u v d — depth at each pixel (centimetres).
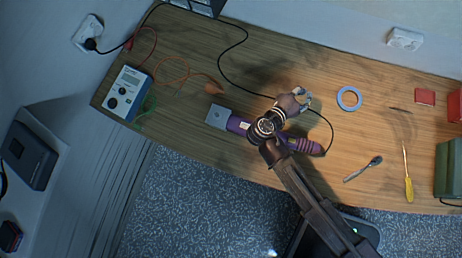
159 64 97.1
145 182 130.2
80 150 76.6
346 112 98.7
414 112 102.0
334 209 55.1
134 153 120.7
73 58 72.0
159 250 104.5
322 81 105.6
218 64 102.1
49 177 39.9
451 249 124.7
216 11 88.5
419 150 91.8
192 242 113.5
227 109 84.3
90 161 82.7
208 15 89.1
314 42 117.0
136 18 107.5
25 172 35.1
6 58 43.5
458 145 80.4
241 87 97.9
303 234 112.0
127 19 101.0
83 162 78.0
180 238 113.3
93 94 84.8
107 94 80.3
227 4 110.8
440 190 76.3
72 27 69.9
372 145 91.5
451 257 120.6
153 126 82.2
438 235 132.1
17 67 47.6
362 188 80.8
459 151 79.0
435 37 94.5
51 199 55.9
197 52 104.3
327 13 98.9
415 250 125.3
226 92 96.2
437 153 89.1
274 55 109.6
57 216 56.9
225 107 92.5
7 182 33.3
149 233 109.8
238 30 114.2
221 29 113.1
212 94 94.6
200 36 109.1
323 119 95.7
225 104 93.2
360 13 94.4
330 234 50.8
